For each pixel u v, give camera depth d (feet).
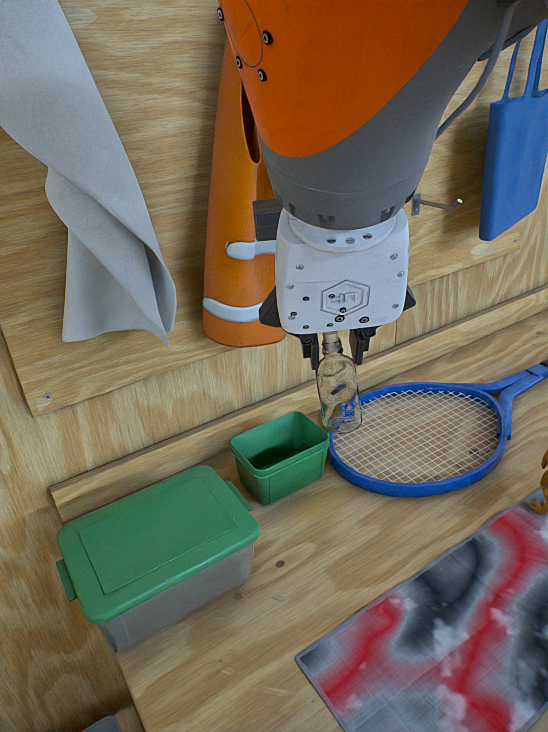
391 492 2.524
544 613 1.992
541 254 3.935
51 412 2.308
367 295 1.321
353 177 0.933
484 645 1.898
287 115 0.853
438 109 0.874
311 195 0.992
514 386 3.172
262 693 1.799
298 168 0.951
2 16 1.467
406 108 0.822
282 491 2.529
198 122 2.091
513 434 2.898
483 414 3.064
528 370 3.293
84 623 2.948
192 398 2.702
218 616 2.053
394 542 2.315
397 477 2.658
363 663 1.866
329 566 2.225
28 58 1.510
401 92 0.790
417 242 3.079
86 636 2.999
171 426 2.703
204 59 2.004
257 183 2.187
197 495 2.181
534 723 1.678
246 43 0.794
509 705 1.721
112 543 1.987
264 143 0.988
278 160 0.976
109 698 3.341
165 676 1.864
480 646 1.895
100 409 2.435
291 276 1.249
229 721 1.729
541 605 2.021
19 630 2.716
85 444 2.469
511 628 1.949
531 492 2.526
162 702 1.790
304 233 1.169
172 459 2.709
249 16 0.746
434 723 1.689
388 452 2.823
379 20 0.689
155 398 2.577
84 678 3.136
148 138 2.013
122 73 1.871
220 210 2.058
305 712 1.741
